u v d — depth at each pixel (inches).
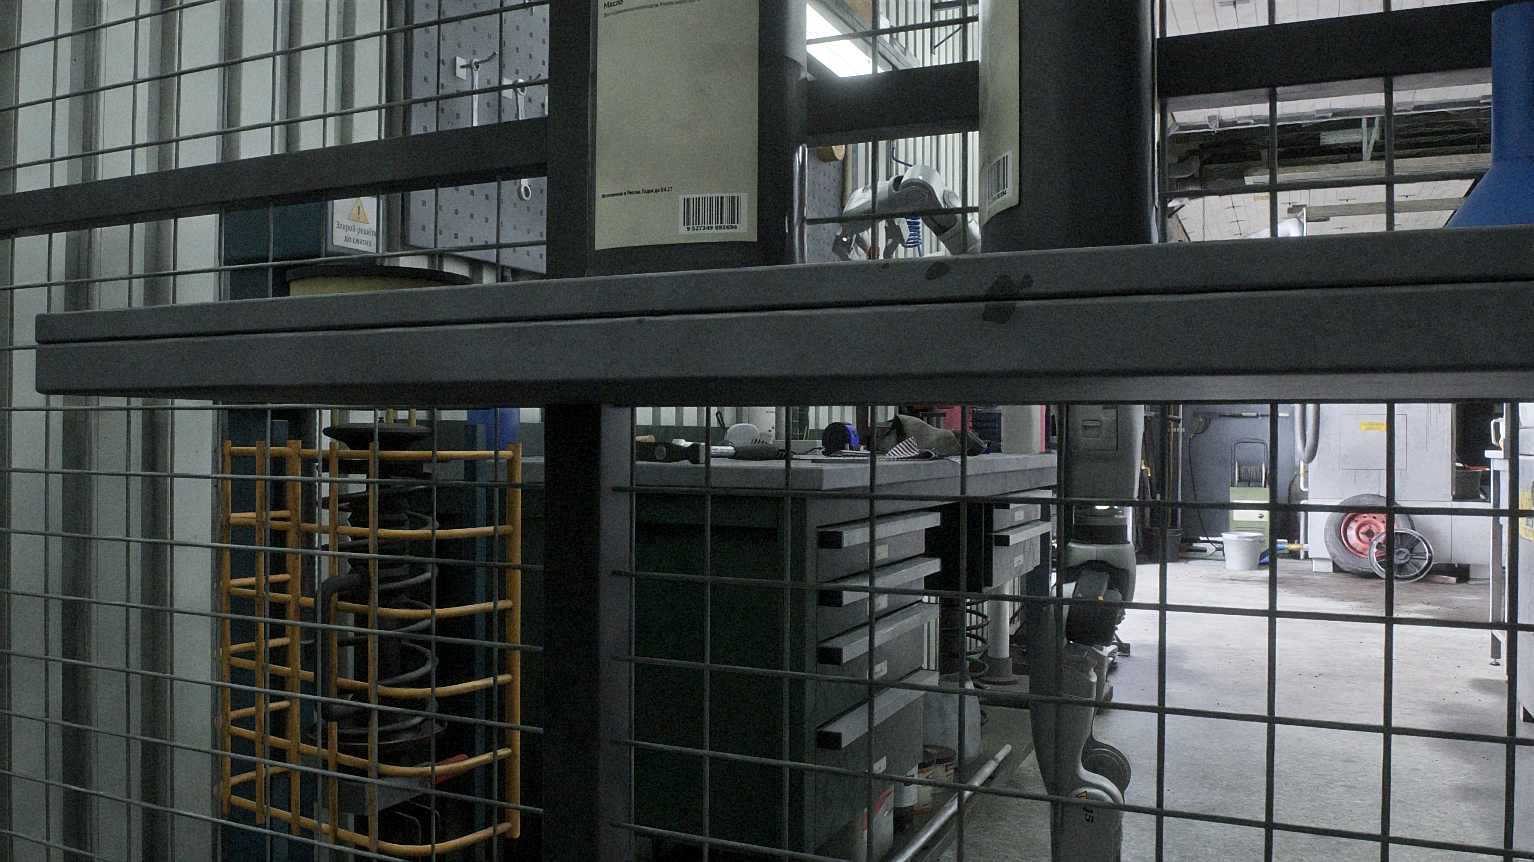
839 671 62.34
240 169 32.06
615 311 16.76
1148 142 16.39
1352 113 318.57
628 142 20.51
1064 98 16.17
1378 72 20.33
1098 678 79.72
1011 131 16.77
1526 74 15.56
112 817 52.19
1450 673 182.35
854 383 15.99
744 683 60.41
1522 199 15.11
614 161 20.66
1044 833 108.52
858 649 61.57
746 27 19.92
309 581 52.26
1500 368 12.18
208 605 57.12
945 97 23.65
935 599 172.81
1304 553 349.48
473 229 73.94
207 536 57.08
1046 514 179.74
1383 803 20.68
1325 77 20.69
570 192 27.20
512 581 38.28
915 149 162.56
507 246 28.70
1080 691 71.03
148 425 54.76
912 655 74.05
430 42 70.09
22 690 48.45
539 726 65.75
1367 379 13.88
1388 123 20.73
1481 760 132.13
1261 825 21.37
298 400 25.68
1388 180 20.60
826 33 106.35
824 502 60.50
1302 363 12.98
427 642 67.79
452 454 36.20
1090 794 70.93
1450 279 12.38
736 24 19.92
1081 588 71.63
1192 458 387.59
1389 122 20.71
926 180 66.09
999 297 14.46
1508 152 15.68
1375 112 316.14
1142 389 17.20
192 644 56.26
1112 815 70.49
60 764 49.97
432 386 18.24
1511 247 12.12
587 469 26.93
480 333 17.76
